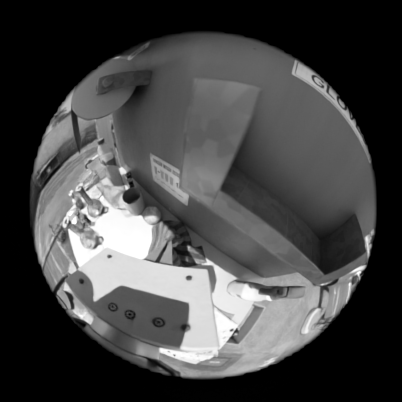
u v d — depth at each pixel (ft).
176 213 1.200
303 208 0.345
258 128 0.292
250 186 0.404
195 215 0.963
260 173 0.406
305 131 0.178
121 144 1.067
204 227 1.005
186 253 1.025
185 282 0.263
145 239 1.048
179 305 0.174
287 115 0.187
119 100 0.283
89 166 5.228
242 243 0.802
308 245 0.289
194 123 0.165
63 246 1.587
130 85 0.220
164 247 0.585
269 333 1.480
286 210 0.378
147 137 0.676
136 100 0.445
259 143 0.329
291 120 0.190
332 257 0.172
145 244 1.015
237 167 0.458
